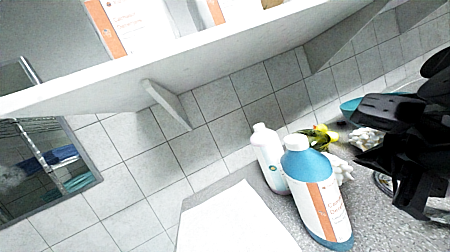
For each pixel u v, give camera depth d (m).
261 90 0.569
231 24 0.189
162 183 0.510
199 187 0.542
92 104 0.225
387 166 0.157
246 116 0.563
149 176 0.498
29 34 0.399
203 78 0.402
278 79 0.583
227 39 0.200
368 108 0.148
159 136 0.495
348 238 0.206
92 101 0.212
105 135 0.457
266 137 0.328
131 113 0.469
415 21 0.660
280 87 0.588
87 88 0.165
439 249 0.178
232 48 0.248
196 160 0.531
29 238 0.432
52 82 0.151
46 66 0.413
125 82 0.195
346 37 0.442
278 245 0.251
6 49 0.390
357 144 0.374
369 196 0.270
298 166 0.204
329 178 0.189
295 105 0.611
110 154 0.465
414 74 0.735
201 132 0.527
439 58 0.213
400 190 0.139
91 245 0.473
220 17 0.245
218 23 0.245
